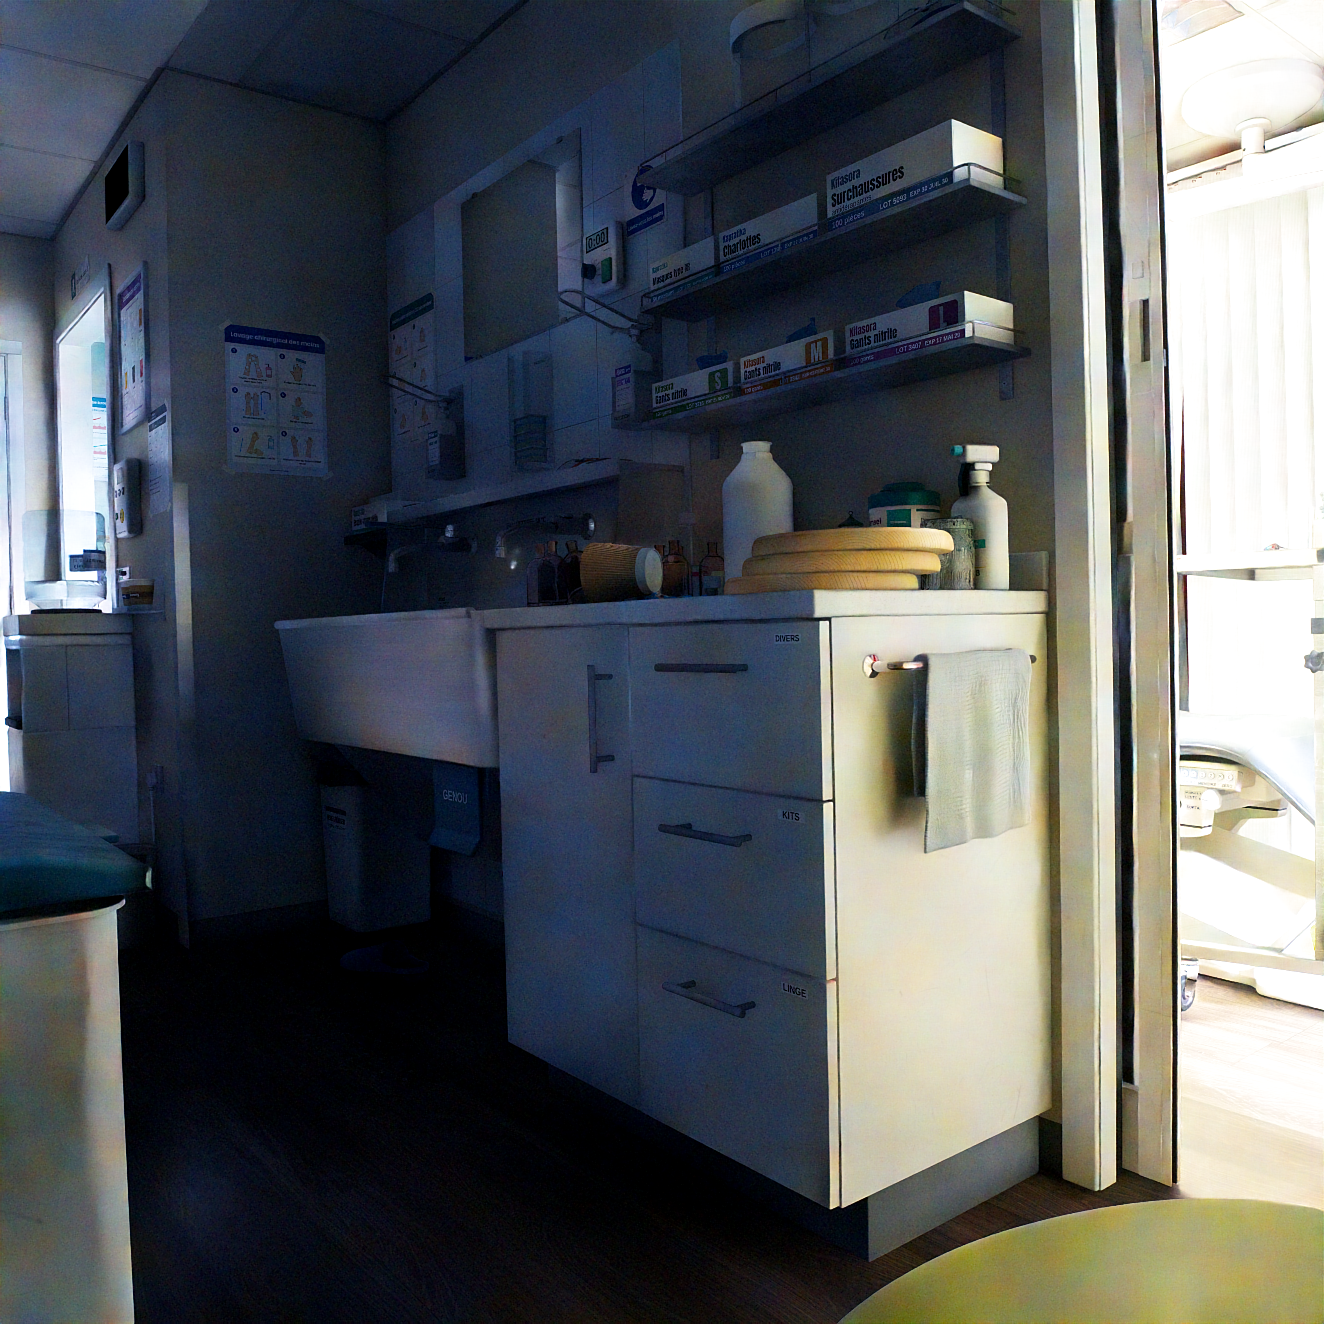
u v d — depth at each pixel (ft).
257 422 10.755
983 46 5.734
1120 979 5.654
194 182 10.385
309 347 11.060
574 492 8.635
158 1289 4.854
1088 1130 5.540
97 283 12.317
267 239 10.805
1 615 14.178
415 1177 5.877
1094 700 5.472
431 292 10.765
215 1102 6.887
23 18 9.267
